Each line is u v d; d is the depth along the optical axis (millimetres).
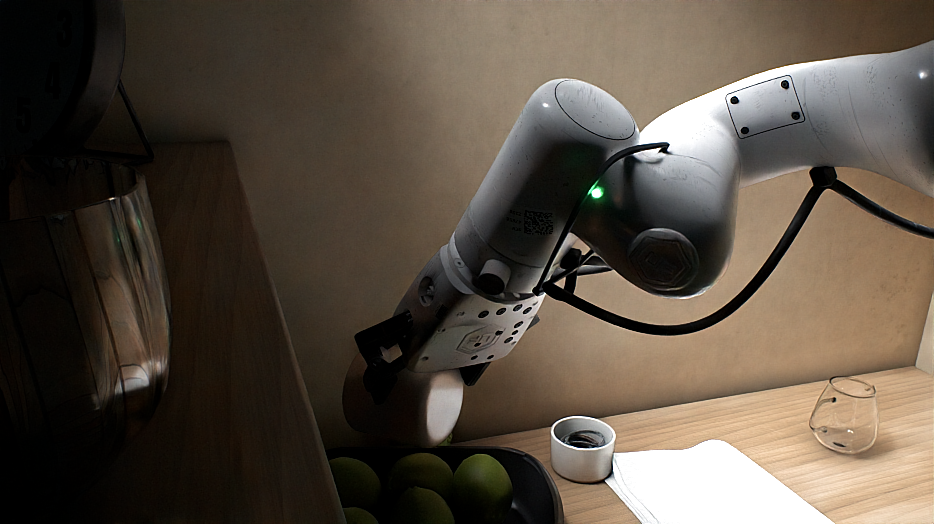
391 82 738
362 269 790
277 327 301
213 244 402
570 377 928
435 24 736
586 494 797
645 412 964
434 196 791
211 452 217
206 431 227
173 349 280
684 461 845
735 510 771
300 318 783
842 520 771
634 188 419
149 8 649
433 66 748
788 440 912
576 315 902
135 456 214
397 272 804
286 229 749
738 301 518
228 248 396
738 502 782
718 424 942
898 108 370
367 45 720
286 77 704
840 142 452
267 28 685
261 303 324
